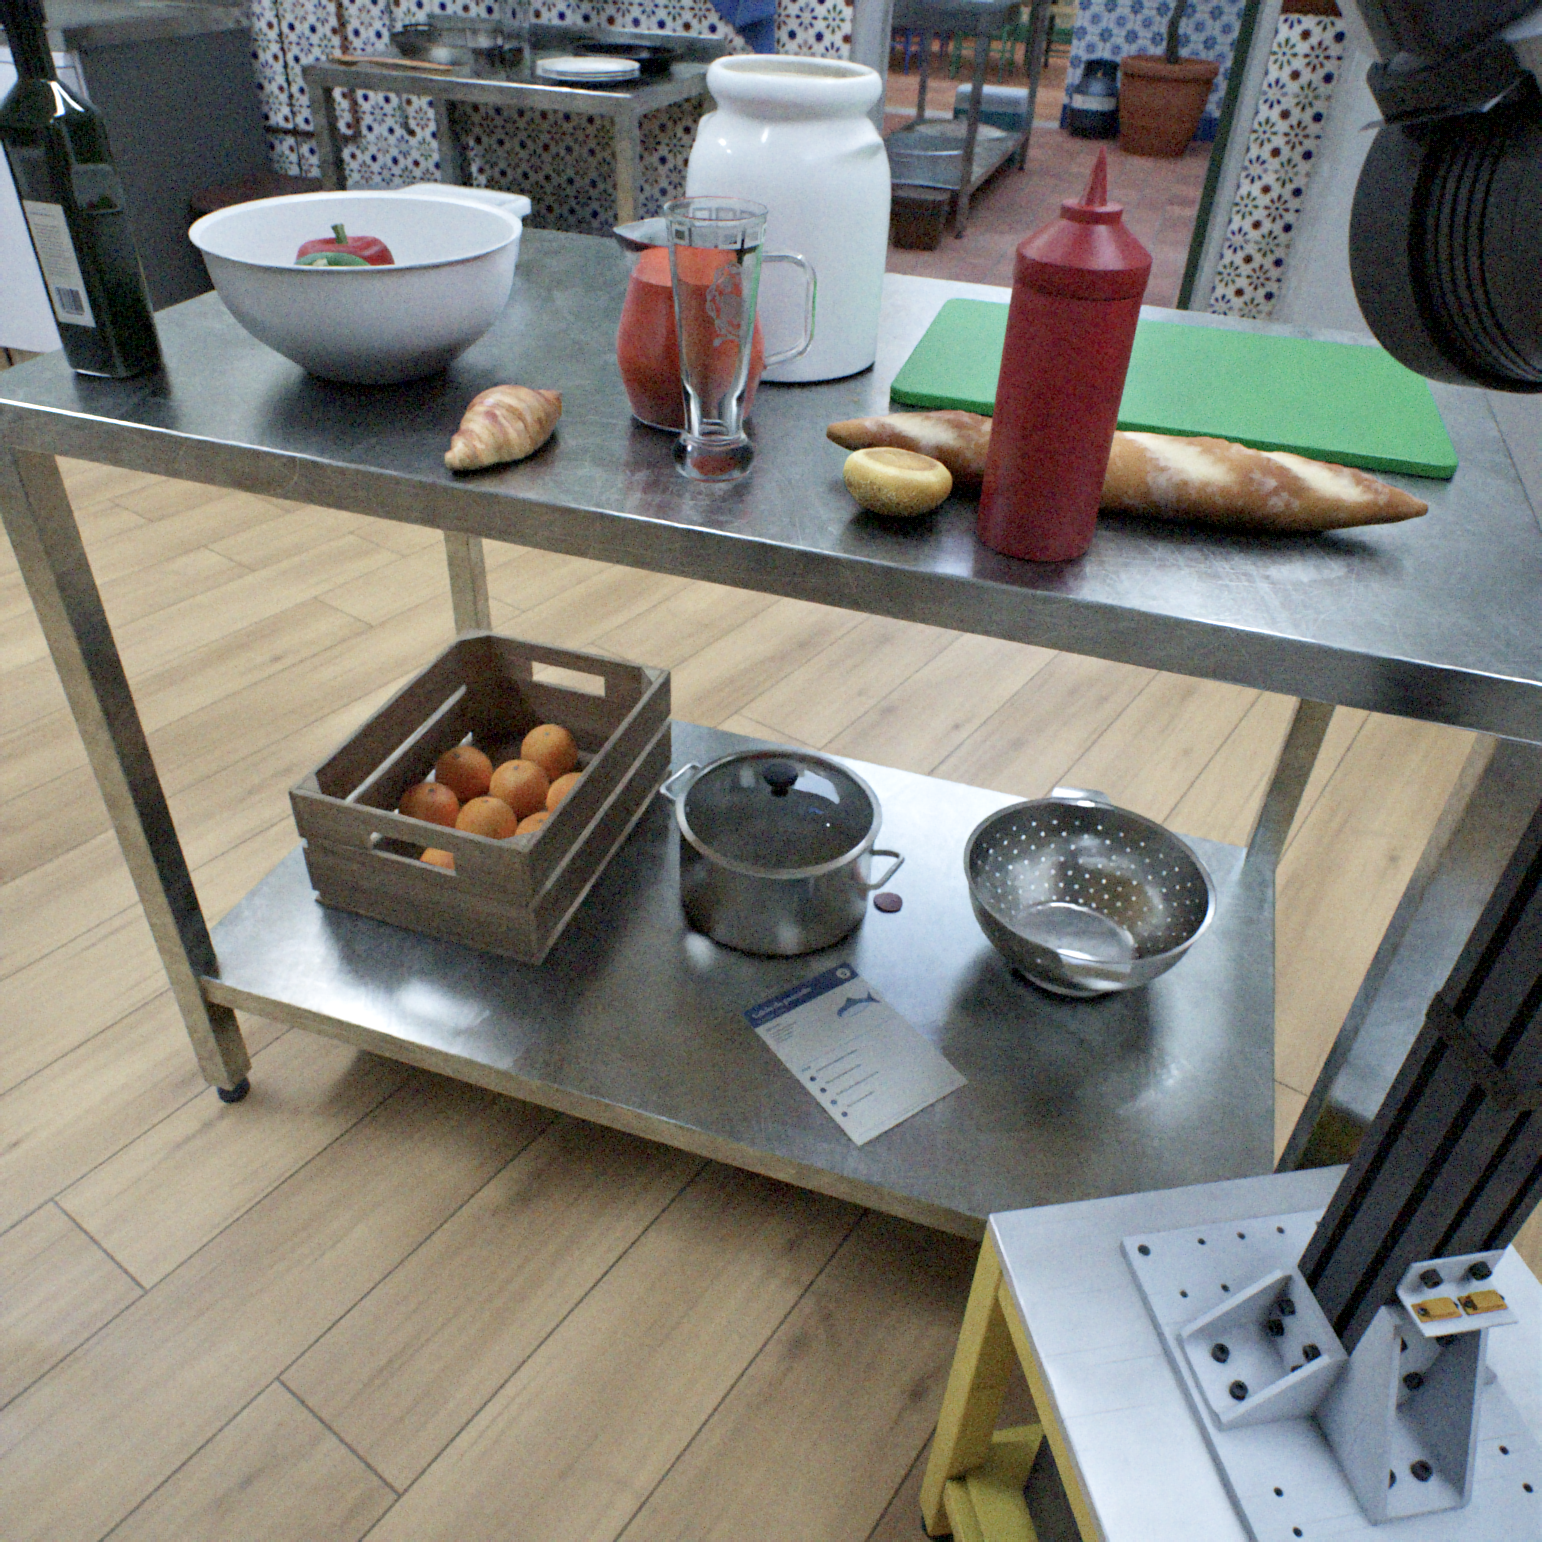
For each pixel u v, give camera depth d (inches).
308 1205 54.80
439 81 103.81
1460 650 28.79
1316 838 78.78
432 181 133.09
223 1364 48.94
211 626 94.85
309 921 56.98
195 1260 52.48
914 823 64.54
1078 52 289.58
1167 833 56.83
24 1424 46.81
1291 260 103.17
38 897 70.00
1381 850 78.04
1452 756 86.88
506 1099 59.88
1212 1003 54.94
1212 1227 33.96
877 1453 47.13
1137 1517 28.23
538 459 35.84
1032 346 28.80
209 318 45.26
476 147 129.41
